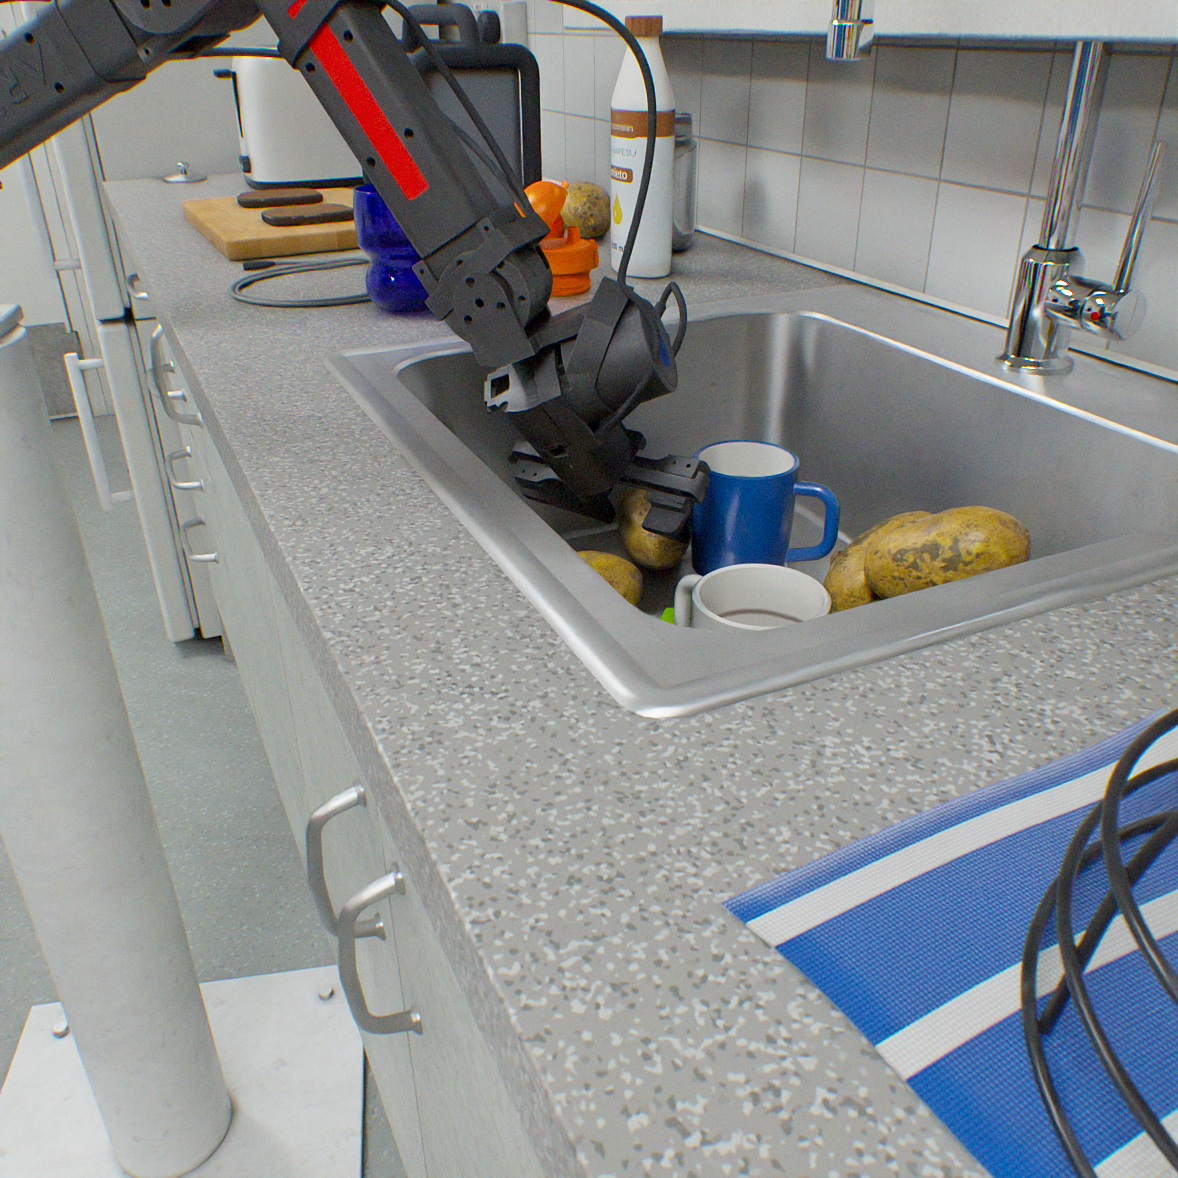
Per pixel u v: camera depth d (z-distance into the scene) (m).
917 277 0.951
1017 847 0.333
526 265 0.665
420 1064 0.769
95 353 3.383
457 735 0.390
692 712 0.399
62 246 3.217
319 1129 1.230
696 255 1.141
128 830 0.987
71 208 1.735
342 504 0.575
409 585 0.493
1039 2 0.649
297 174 1.555
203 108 1.751
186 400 1.562
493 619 0.464
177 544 2.059
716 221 1.227
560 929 0.307
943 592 0.476
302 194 1.339
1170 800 0.351
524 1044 0.274
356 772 0.749
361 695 0.414
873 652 0.431
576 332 0.668
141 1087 1.106
